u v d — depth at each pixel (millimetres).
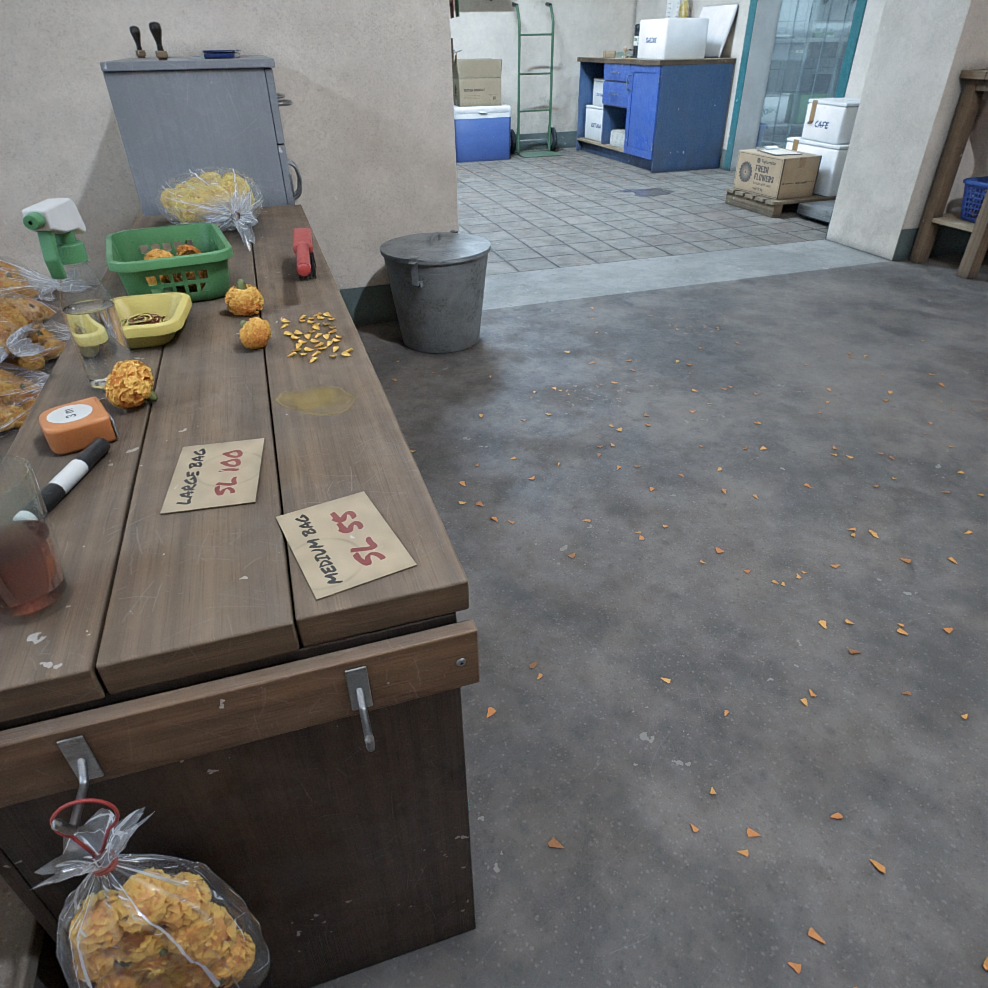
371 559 533
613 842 905
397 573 521
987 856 883
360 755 582
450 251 2171
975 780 973
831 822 924
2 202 2041
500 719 1071
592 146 6299
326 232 2366
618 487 1619
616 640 1208
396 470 646
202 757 525
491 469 1695
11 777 455
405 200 2390
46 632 474
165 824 552
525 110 6181
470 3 5798
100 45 1921
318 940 721
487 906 840
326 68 2114
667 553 1410
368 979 777
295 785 576
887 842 900
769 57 5021
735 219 3965
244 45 2021
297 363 865
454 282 2175
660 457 1732
